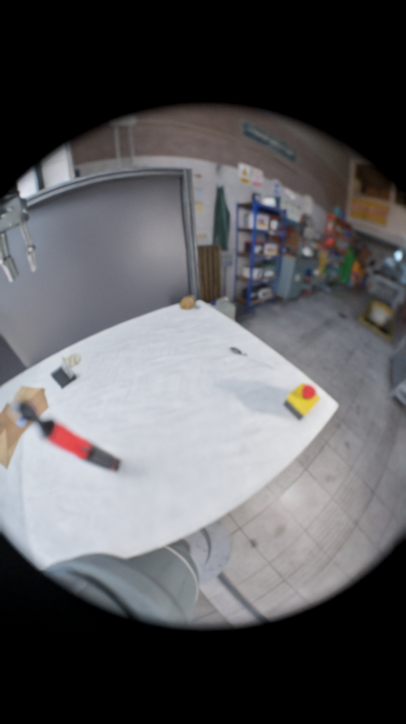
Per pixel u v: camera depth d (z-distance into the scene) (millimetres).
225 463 313
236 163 1013
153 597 83
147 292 743
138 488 272
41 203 225
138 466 308
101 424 380
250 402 420
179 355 566
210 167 980
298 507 654
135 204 439
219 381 476
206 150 805
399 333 1986
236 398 431
